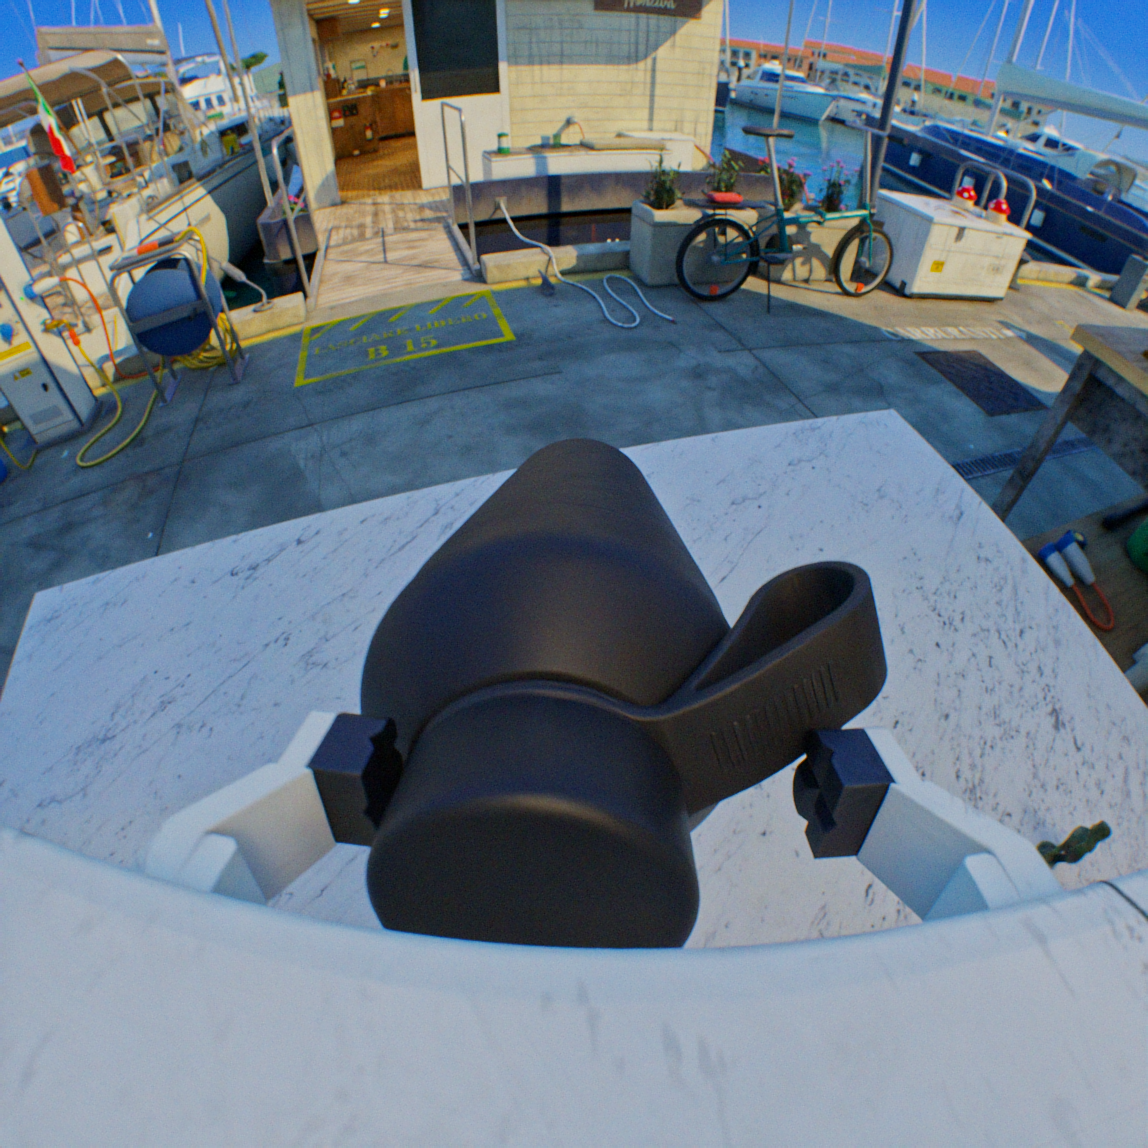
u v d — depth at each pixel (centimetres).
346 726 8.9
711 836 41.3
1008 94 828.4
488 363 221.8
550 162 348.6
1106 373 79.4
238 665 51.0
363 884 38.5
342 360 229.4
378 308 264.4
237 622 54.3
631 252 279.8
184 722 46.6
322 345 240.6
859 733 8.9
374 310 262.7
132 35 453.5
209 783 43.0
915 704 47.8
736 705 8.9
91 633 52.8
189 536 161.9
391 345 235.9
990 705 47.1
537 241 390.0
